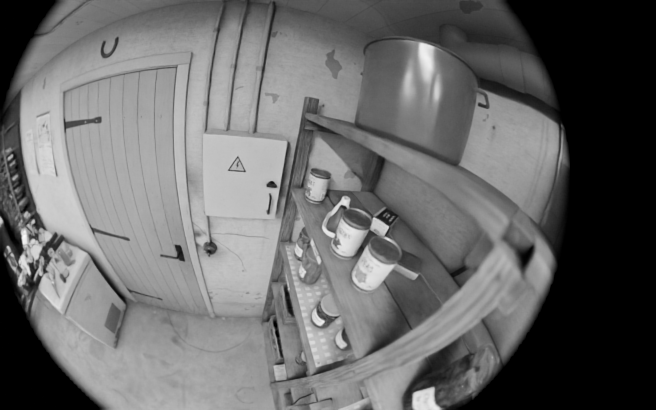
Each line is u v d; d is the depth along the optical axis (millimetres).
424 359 139
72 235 741
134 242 853
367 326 242
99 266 923
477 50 157
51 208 588
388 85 277
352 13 427
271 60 583
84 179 611
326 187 628
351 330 238
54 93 311
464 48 198
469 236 321
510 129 172
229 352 1068
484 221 82
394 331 222
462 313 72
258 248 993
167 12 394
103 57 382
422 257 421
